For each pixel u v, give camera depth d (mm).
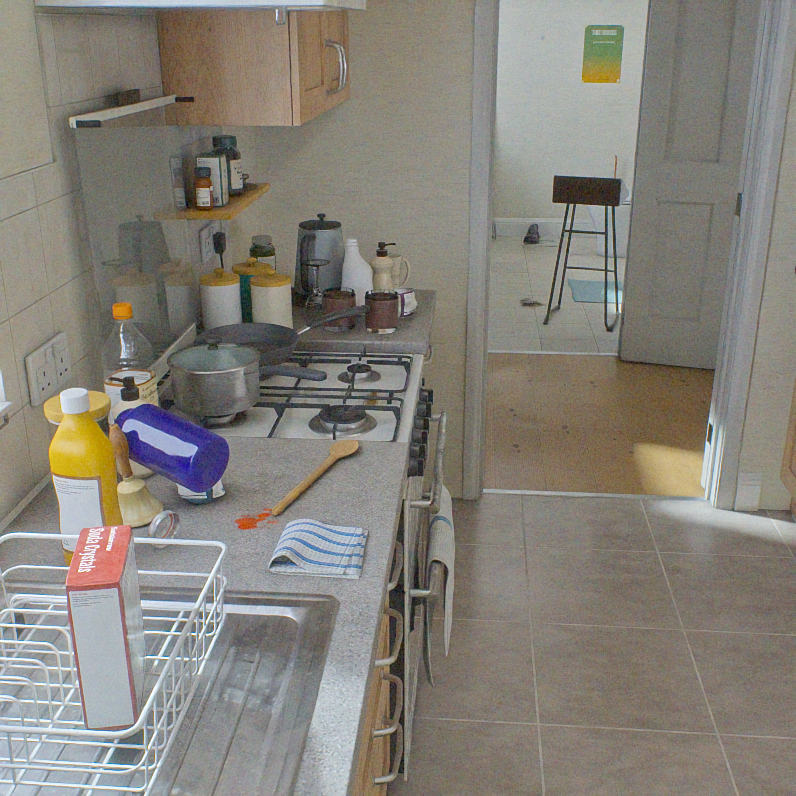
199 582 1345
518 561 3135
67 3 1567
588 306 5961
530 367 4905
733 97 4393
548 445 3997
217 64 2188
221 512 1538
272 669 1170
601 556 3163
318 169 3167
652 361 4939
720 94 4415
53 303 1662
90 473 1308
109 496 1337
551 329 5514
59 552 1423
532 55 7454
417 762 2283
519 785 2213
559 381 4712
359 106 3083
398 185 3163
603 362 4975
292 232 3251
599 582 3016
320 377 1774
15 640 1161
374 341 2368
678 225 4669
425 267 3255
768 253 3139
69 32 1695
